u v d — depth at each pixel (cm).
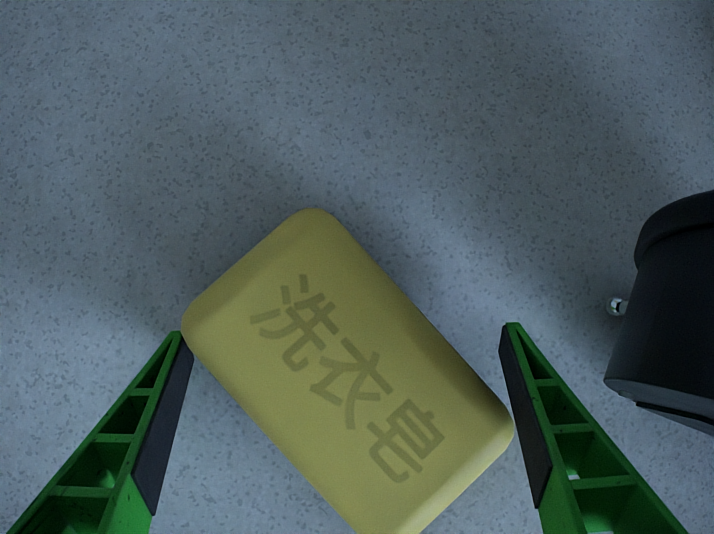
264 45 19.2
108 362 17.6
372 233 18.6
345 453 14.8
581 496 11.7
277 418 14.8
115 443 13.1
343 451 14.8
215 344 15.0
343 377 15.0
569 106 19.7
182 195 18.4
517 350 15.5
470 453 15.0
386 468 14.8
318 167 18.8
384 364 15.2
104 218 18.1
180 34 19.1
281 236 15.6
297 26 19.4
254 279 15.2
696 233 11.7
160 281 18.0
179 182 18.4
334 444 14.8
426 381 15.2
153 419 13.8
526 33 20.0
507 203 19.1
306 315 15.2
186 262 18.1
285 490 17.4
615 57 20.1
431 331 15.7
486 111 19.5
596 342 18.7
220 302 15.1
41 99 18.5
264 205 18.5
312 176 18.7
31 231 17.9
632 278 19.1
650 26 20.4
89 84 18.6
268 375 14.9
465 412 15.1
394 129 19.1
